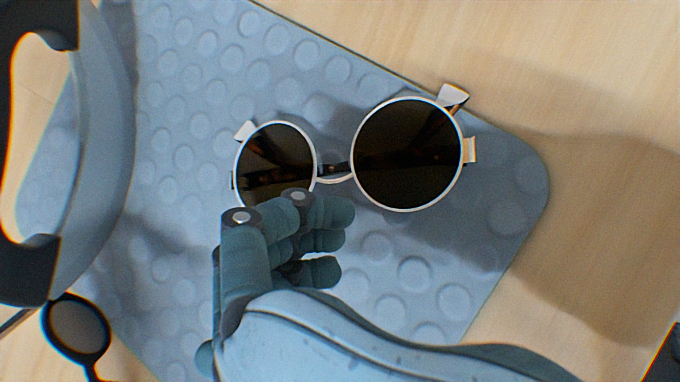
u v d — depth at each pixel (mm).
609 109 213
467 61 241
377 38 262
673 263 200
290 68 278
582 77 218
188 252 301
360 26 267
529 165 221
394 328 243
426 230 239
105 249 332
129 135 320
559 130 221
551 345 217
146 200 319
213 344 133
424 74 250
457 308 231
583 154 216
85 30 287
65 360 349
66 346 286
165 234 310
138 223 321
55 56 375
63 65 370
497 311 227
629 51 211
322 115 268
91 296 335
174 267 305
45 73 379
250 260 132
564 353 214
